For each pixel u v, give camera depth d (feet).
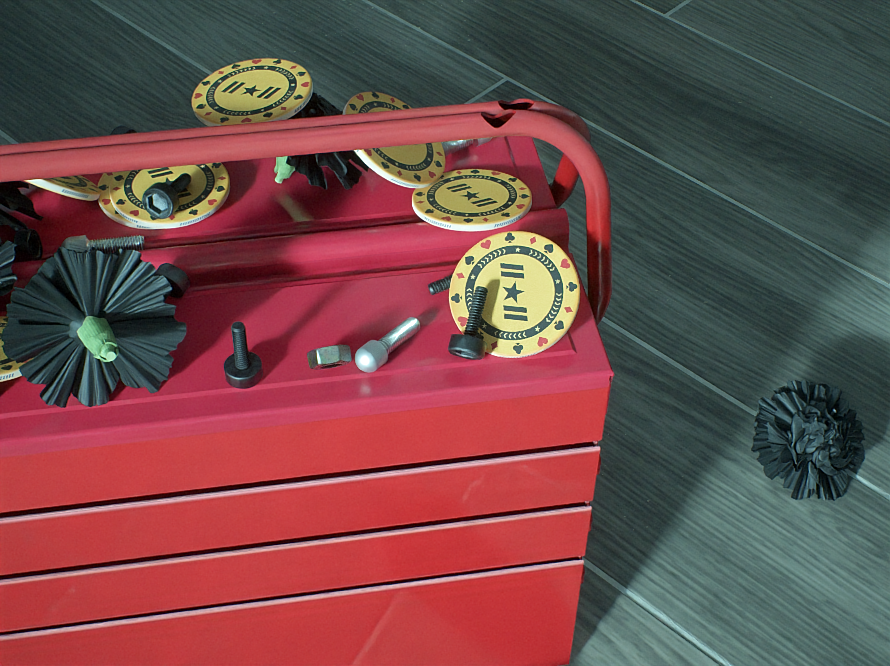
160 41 4.136
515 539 2.372
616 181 3.710
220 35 4.156
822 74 4.063
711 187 3.704
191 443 2.069
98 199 2.343
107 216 2.333
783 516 2.948
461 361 2.114
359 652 2.537
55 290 1.936
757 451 3.071
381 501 2.240
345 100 3.941
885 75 4.065
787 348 3.291
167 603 2.336
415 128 2.109
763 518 2.944
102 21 4.198
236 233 2.314
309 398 2.063
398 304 2.198
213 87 2.313
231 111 2.252
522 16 4.250
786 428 2.957
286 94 2.271
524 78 4.027
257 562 2.298
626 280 3.445
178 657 2.453
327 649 2.513
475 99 3.960
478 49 4.125
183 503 2.162
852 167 3.766
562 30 4.201
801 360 3.264
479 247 2.159
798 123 3.898
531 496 2.296
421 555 2.360
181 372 2.090
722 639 2.738
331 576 2.359
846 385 3.211
